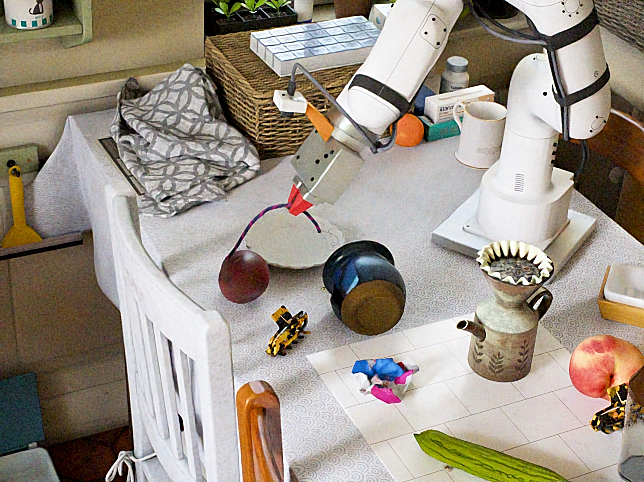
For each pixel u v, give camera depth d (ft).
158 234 6.070
